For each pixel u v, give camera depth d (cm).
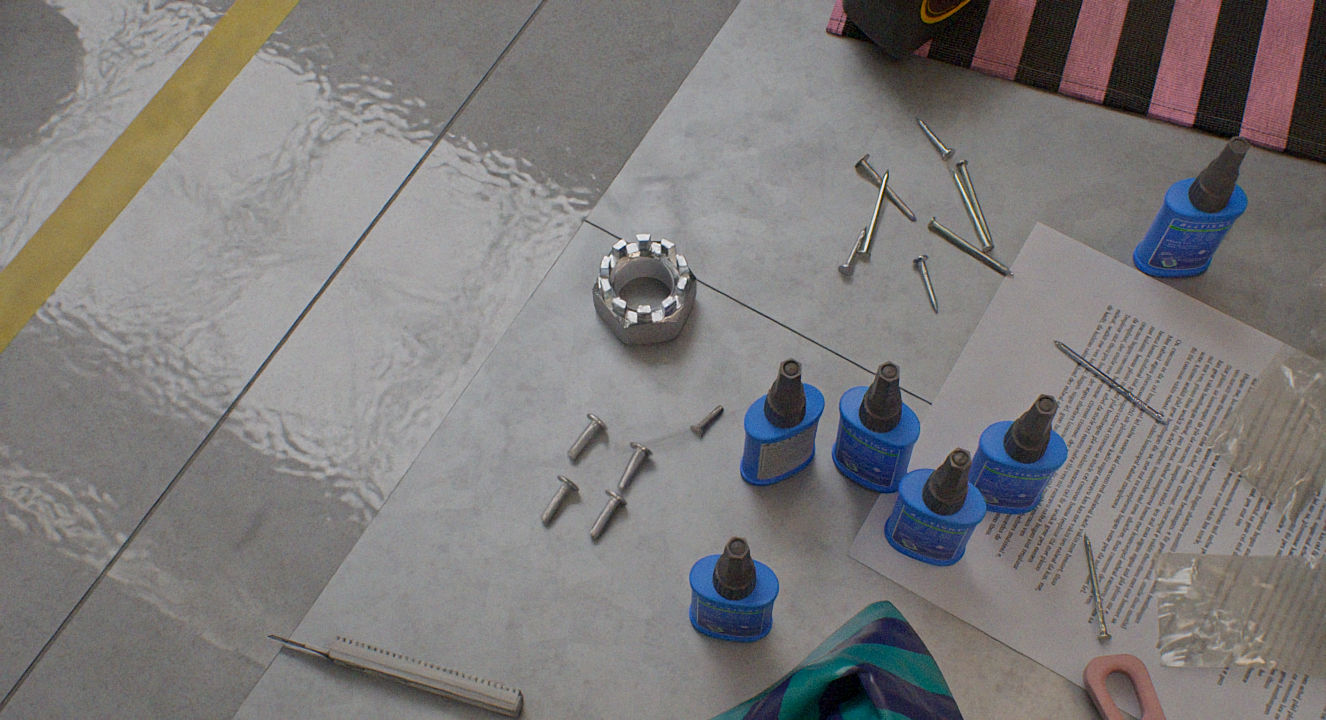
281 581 167.3
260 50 195.7
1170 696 71.2
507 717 71.3
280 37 196.5
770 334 79.1
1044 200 82.1
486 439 76.9
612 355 78.7
